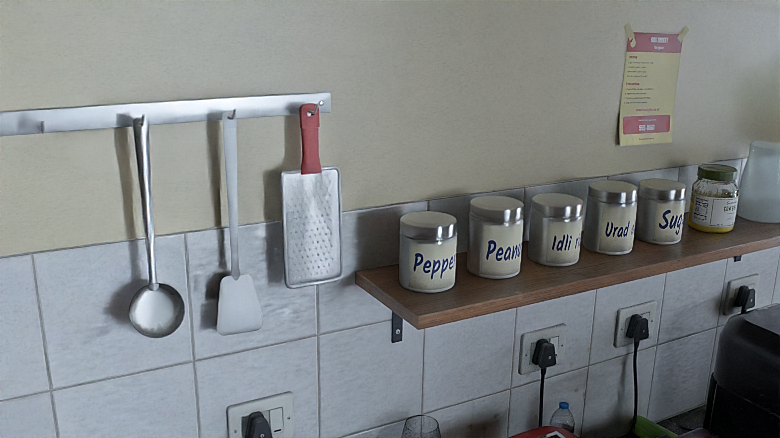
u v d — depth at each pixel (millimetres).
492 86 1255
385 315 1264
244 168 1082
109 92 966
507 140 1300
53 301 994
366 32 1120
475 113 1253
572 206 1214
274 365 1185
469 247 1197
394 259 1244
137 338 1064
